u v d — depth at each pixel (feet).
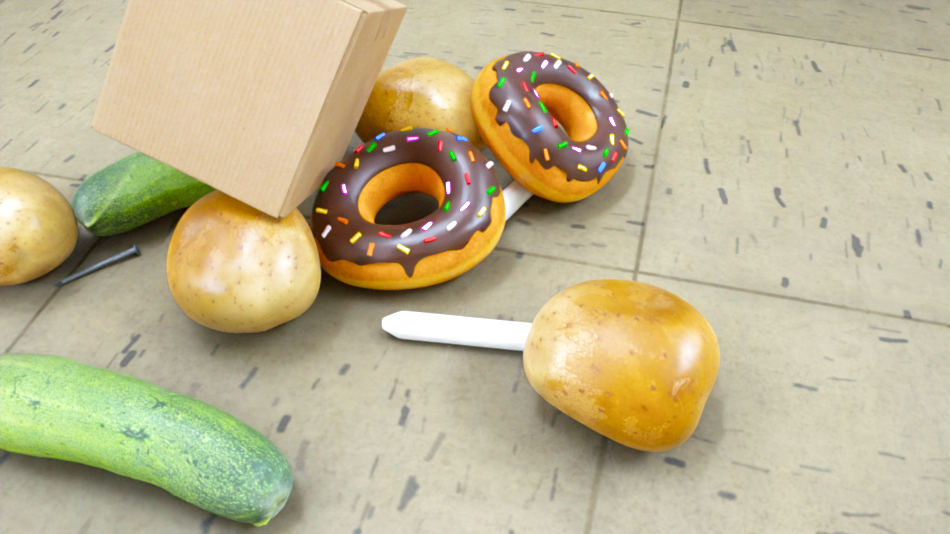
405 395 1.264
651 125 1.786
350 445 1.198
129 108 1.204
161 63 1.174
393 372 1.296
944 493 1.121
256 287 1.217
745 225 1.545
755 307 1.391
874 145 1.737
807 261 1.473
